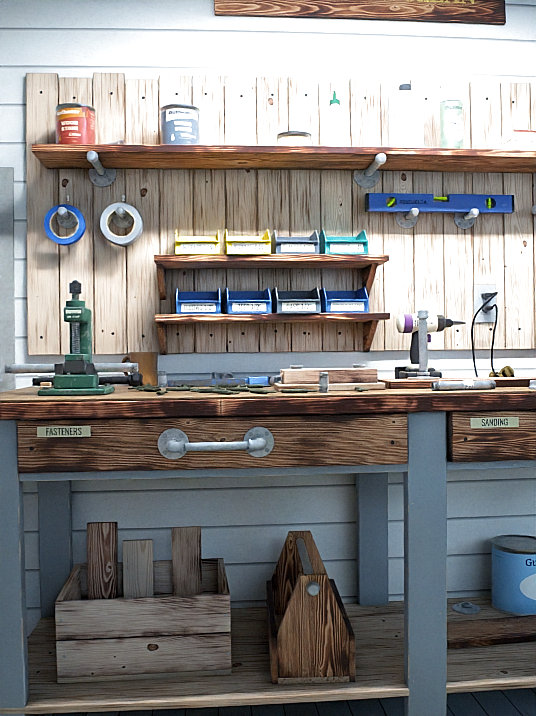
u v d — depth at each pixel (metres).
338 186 2.085
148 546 1.873
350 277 2.089
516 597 1.945
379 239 2.096
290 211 2.074
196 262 1.905
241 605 2.088
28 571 2.038
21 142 2.030
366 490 2.056
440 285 2.112
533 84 2.132
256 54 2.083
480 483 2.145
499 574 1.983
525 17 2.149
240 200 2.062
